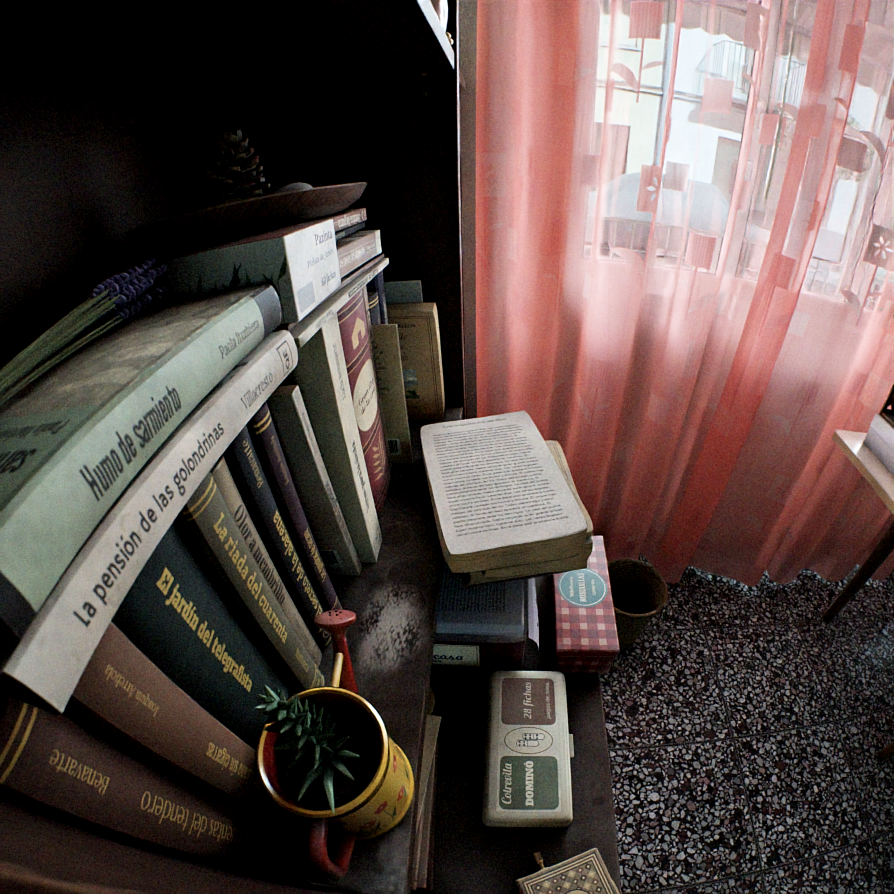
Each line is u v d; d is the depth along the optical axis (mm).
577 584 582
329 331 276
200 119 288
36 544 76
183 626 172
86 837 83
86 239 211
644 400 1157
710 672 1298
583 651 511
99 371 125
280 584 279
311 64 259
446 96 354
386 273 502
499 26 550
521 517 414
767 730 1139
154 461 126
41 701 81
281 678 283
